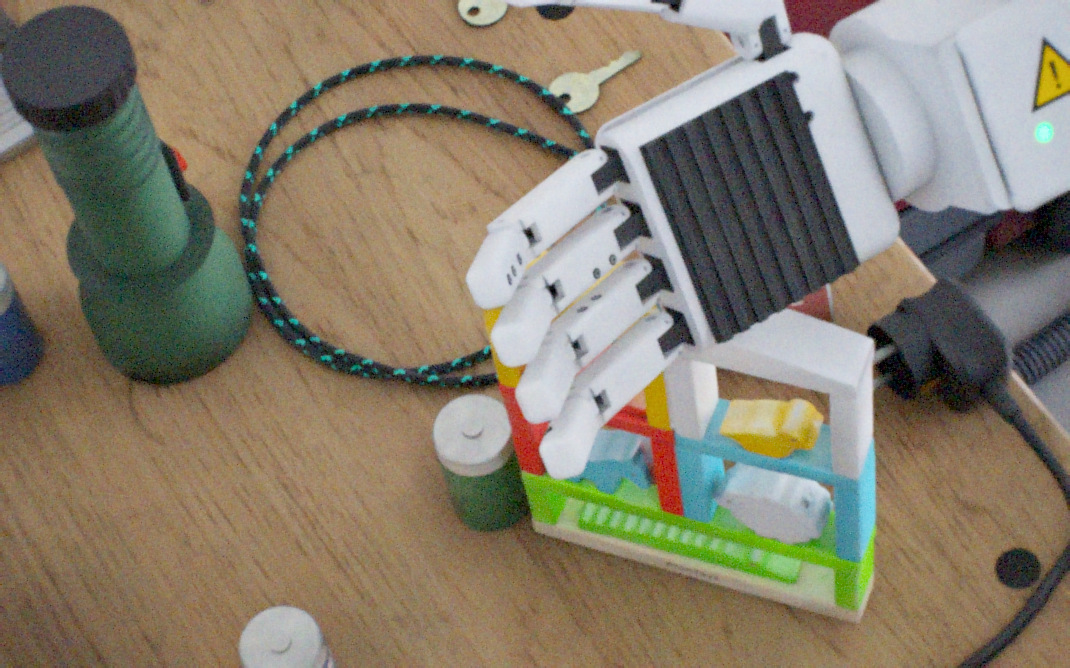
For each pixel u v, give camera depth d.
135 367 1.161
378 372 1.151
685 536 1.075
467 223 1.196
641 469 1.028
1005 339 1.093
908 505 1.094
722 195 0.860
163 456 1.150
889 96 0.870
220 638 1.100
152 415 1.162
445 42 1.253
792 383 0.930
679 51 1.233
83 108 1.019
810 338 0.924
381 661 1.086
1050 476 1.093
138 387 1.171
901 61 0.870
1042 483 1.092
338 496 1.129
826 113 0.872
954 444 1.107
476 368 1.155
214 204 1.219
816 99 0.870
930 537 1.085
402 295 1.180
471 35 1.253
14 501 1.147
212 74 1.259
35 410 1.171
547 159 1.209
